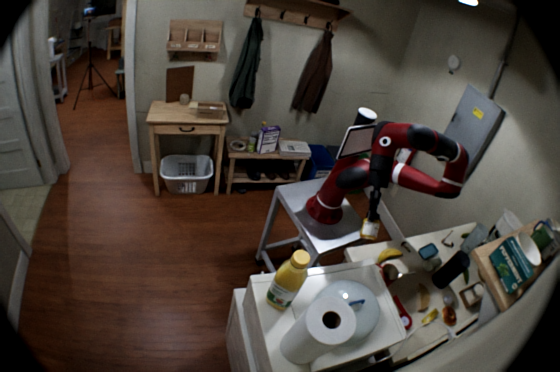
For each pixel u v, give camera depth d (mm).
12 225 1260
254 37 1797
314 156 2852
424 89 2060
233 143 2398
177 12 1617
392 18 1959
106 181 2311
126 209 2138
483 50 1368
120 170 2464
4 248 1118
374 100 2567
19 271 1255
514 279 437
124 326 1403
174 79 1917
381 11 1901
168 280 1768
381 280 846
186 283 1789
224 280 1881
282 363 588
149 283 1706
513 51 1106
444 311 949
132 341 1343
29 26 1159
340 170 1239
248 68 1920
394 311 755
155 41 1725
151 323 1486
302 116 2529
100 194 2176
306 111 2322
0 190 1764
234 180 2458
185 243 2044
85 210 1998
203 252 2023
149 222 2105
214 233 2183
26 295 1225
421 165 2168
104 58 4815
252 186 2698
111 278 1636
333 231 1366
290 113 2478
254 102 2317
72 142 2601
